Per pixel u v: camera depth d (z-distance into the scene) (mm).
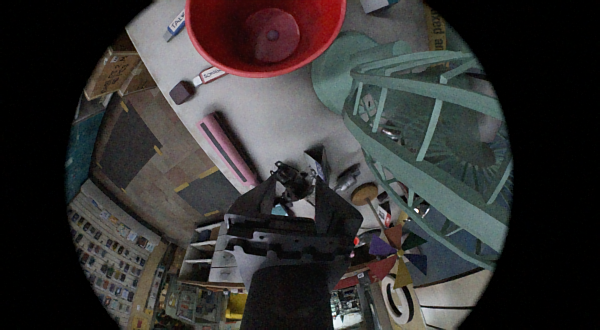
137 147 946
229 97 160
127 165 1051
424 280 273
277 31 105
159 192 1384
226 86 149
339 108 161
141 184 1267
